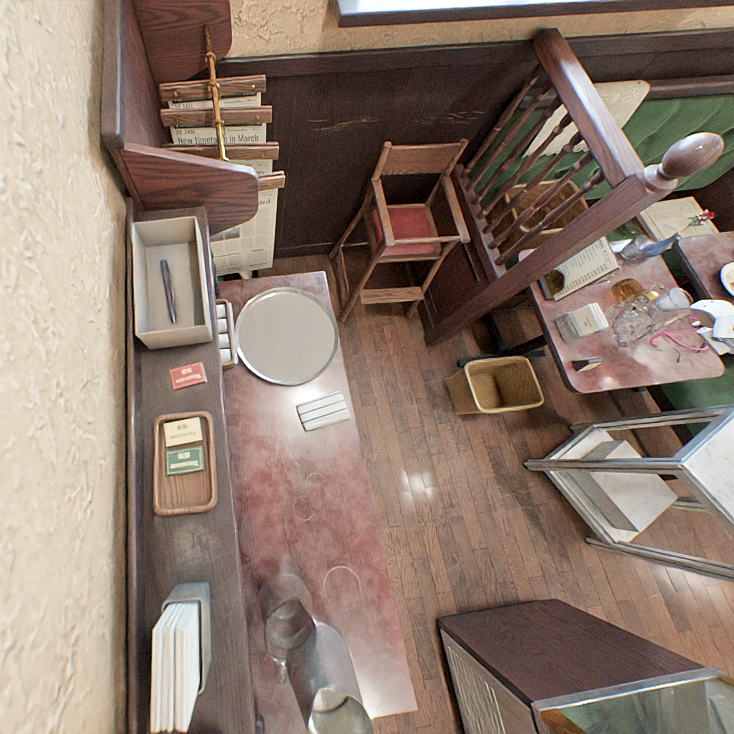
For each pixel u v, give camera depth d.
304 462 0.832
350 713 0.617
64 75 0.478
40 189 0.381
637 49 1.121
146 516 0.496
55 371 0.367
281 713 0.678
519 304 1.787
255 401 0.877
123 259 0.639
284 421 0.863
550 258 1.070
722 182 1.644
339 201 1.634
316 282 0.994
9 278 0.311
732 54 1.194
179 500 0.498
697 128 1.354
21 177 0.348
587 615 1.269
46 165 0.400
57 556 0.333
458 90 1.186
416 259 1.459
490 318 1.882
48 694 0.297
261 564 0.760
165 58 0.941
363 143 1.341
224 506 0.503
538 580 1.517
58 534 0.338
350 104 1.183
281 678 0.695
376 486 1.627
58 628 0.321
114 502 0.475
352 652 0.712
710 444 1.055
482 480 1.648
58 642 0.319
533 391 1.590
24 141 0.361
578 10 0.899
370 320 1.907
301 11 0.923
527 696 0.931
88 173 0.522
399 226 1.479
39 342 0.345
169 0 0.827
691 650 1.448
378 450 1.681
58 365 0.375
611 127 0.890
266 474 0.821
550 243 1.064
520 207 1.529
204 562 0.479
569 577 1.524
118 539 0.474
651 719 0.879
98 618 0.395
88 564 0.388
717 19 1.083
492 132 1.265
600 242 1.058
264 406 0.874
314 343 0.928
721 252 1.333
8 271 0.311
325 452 0.841
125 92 0.654
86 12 0.598
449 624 1.338
